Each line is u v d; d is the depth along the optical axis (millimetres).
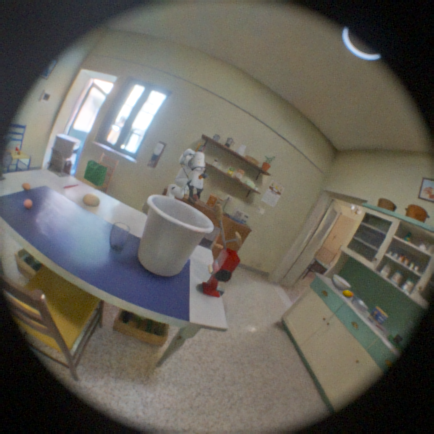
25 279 543
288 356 1207
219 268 593
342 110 1487
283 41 964
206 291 637
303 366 1088
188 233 534
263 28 884
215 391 672
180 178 1374
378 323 831
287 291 2860
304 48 921
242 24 916
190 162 1007
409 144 948
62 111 1539
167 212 734
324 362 919
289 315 1687
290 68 1347
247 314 1710
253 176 2433
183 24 1084
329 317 1193
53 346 246
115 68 1489
